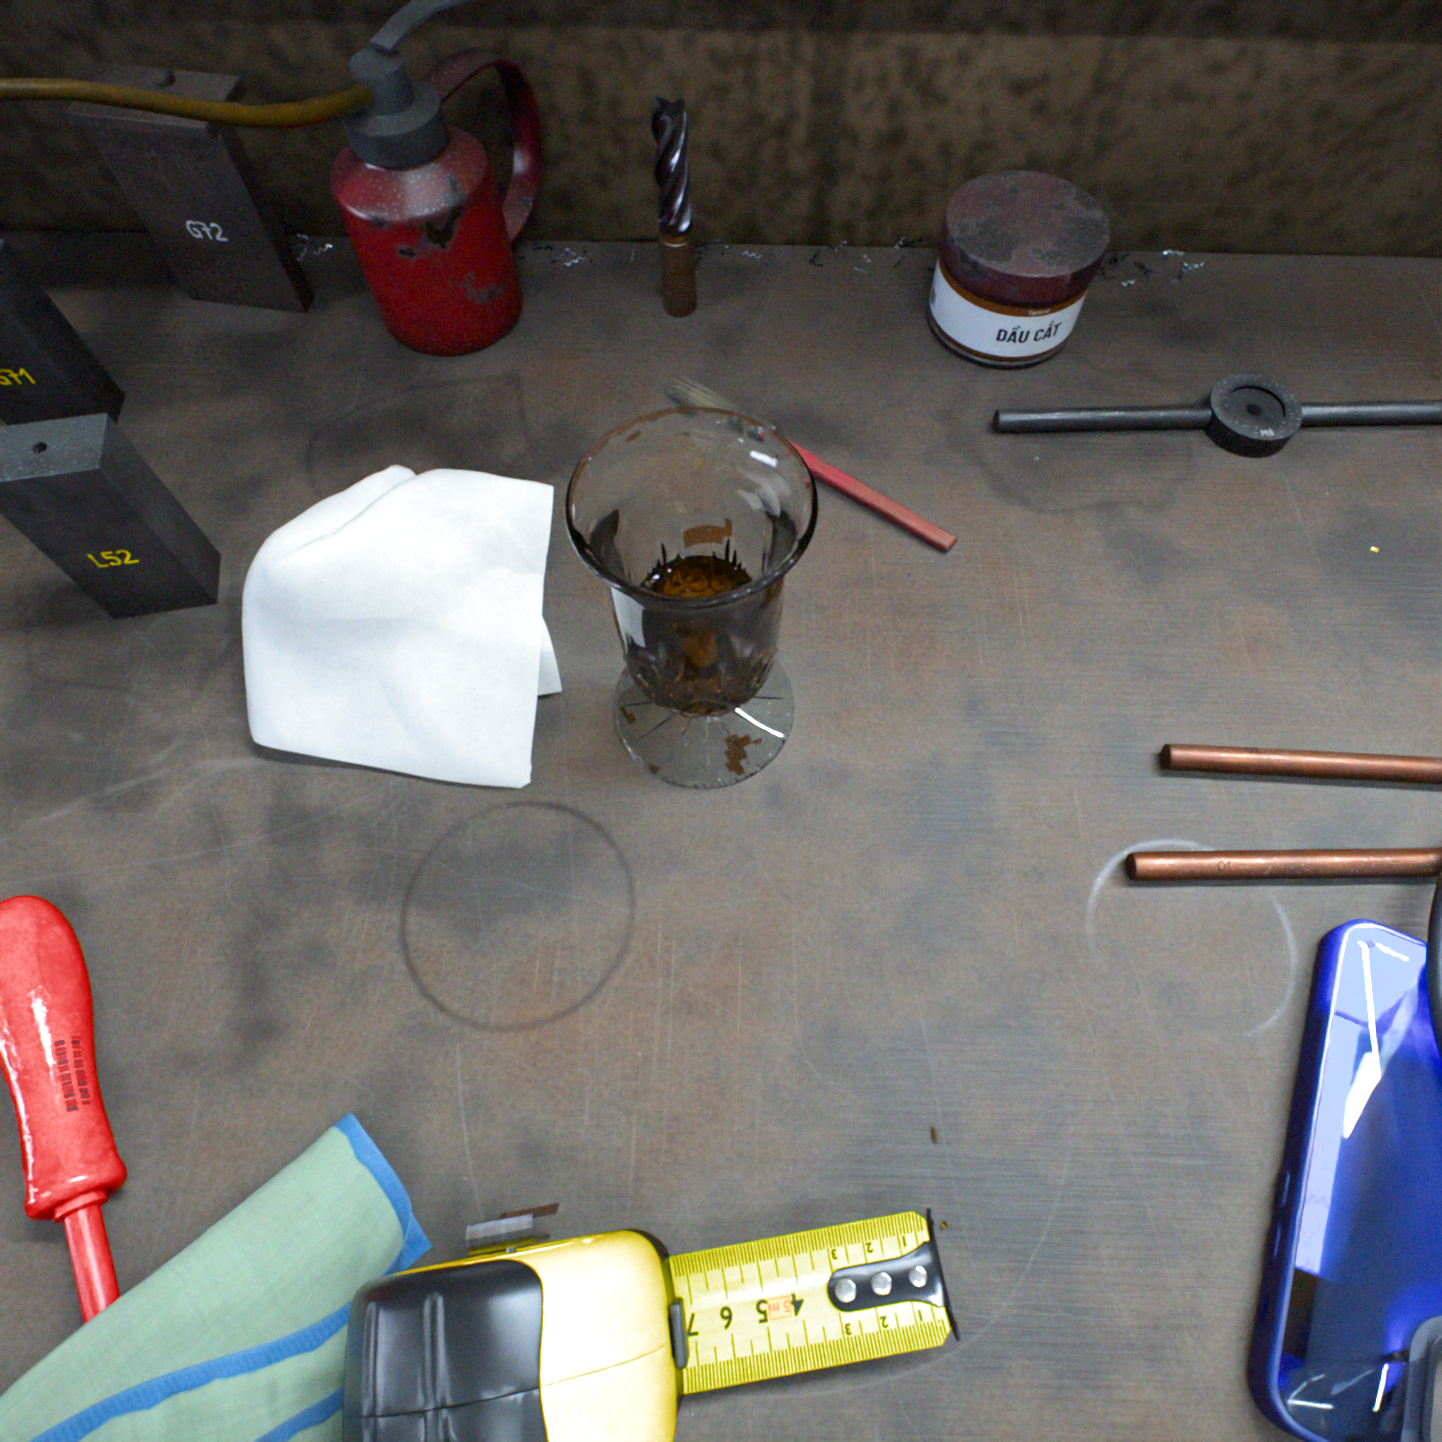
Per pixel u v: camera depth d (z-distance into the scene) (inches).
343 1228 10.41
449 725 12.88
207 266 16.89
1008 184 16.20
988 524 15.35
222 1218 10.71
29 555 14.95
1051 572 14.92
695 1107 11.28
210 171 15.15
